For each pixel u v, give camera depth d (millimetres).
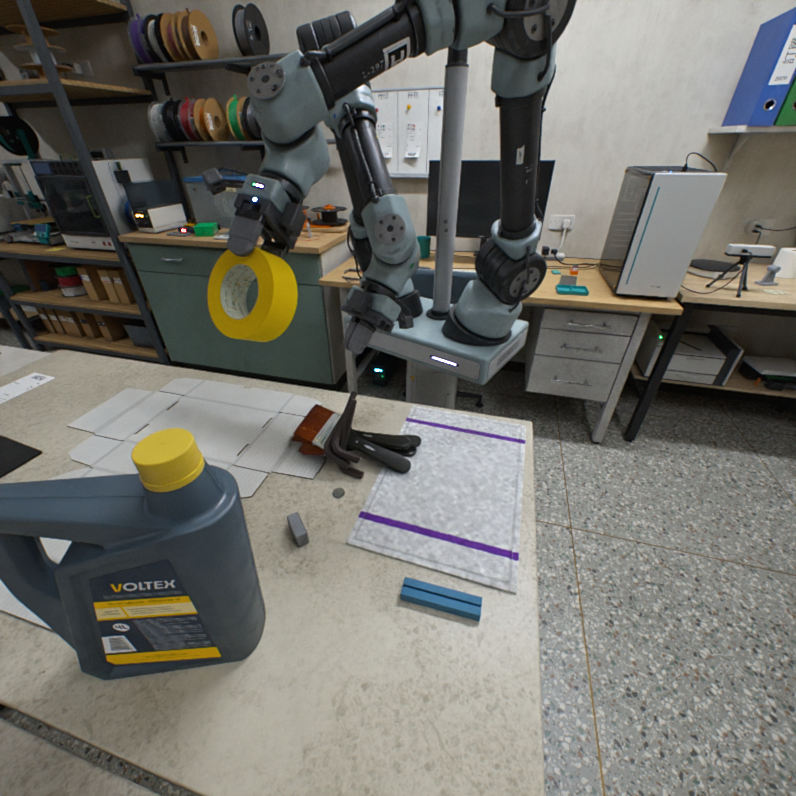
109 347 2589
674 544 1421
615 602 1245
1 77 2381
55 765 357
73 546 322
